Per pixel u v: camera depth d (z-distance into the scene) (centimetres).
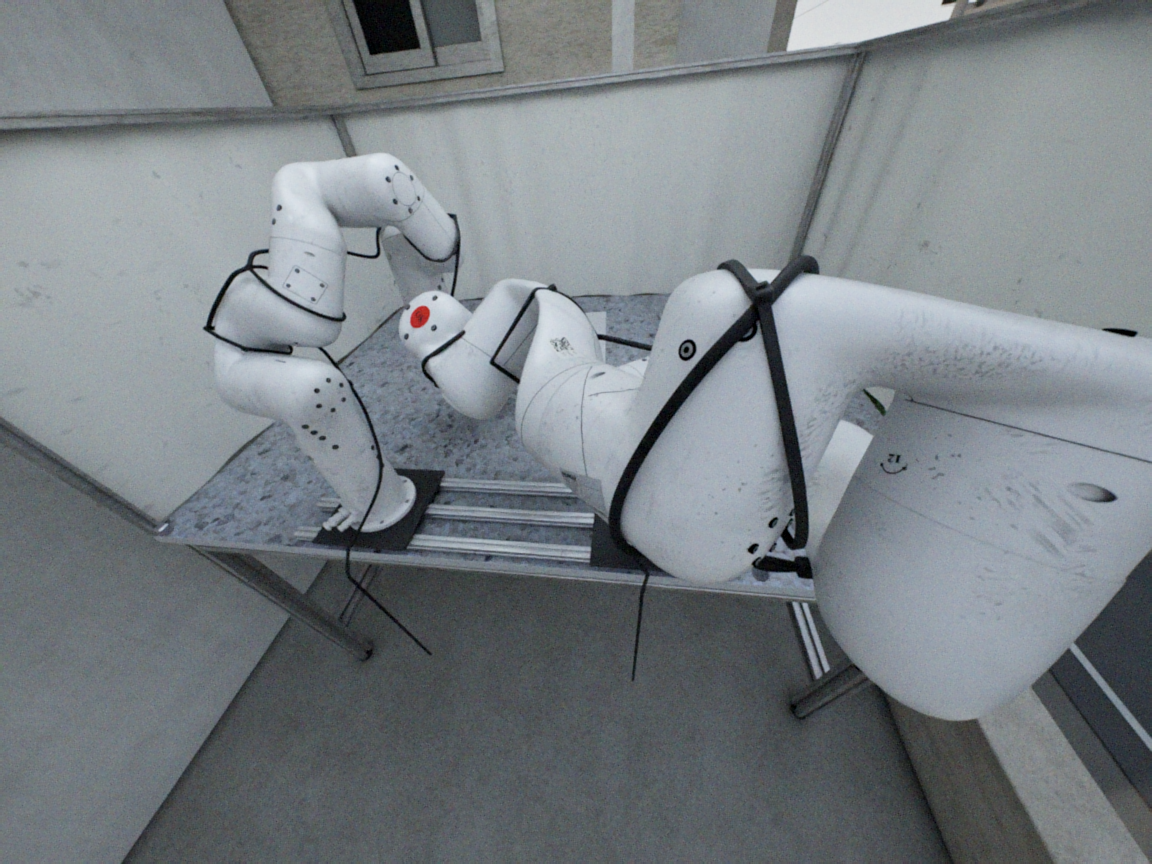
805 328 11.9
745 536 14.4
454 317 36.6
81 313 63.2
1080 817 68.8
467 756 105.7
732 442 13.2
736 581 55.6
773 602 130.1
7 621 76.8
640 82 100.4
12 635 77.5
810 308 12.0
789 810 93.0
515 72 113.6
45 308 59.1
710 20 231.2
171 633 104.1
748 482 13.5
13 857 79.0
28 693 79.8
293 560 141.1
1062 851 66.0
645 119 105.7
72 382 61.7
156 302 72.3
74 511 85.2
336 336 51.6
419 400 98.5
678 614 129.6
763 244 123.0
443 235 57.2
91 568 88.2
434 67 115.0
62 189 60.3
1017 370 11.3
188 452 78.1
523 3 103.8
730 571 15.4
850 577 16.7
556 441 20.6
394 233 59.7
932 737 90.8
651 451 15.2
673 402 13.5
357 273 126.1
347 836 95.9
